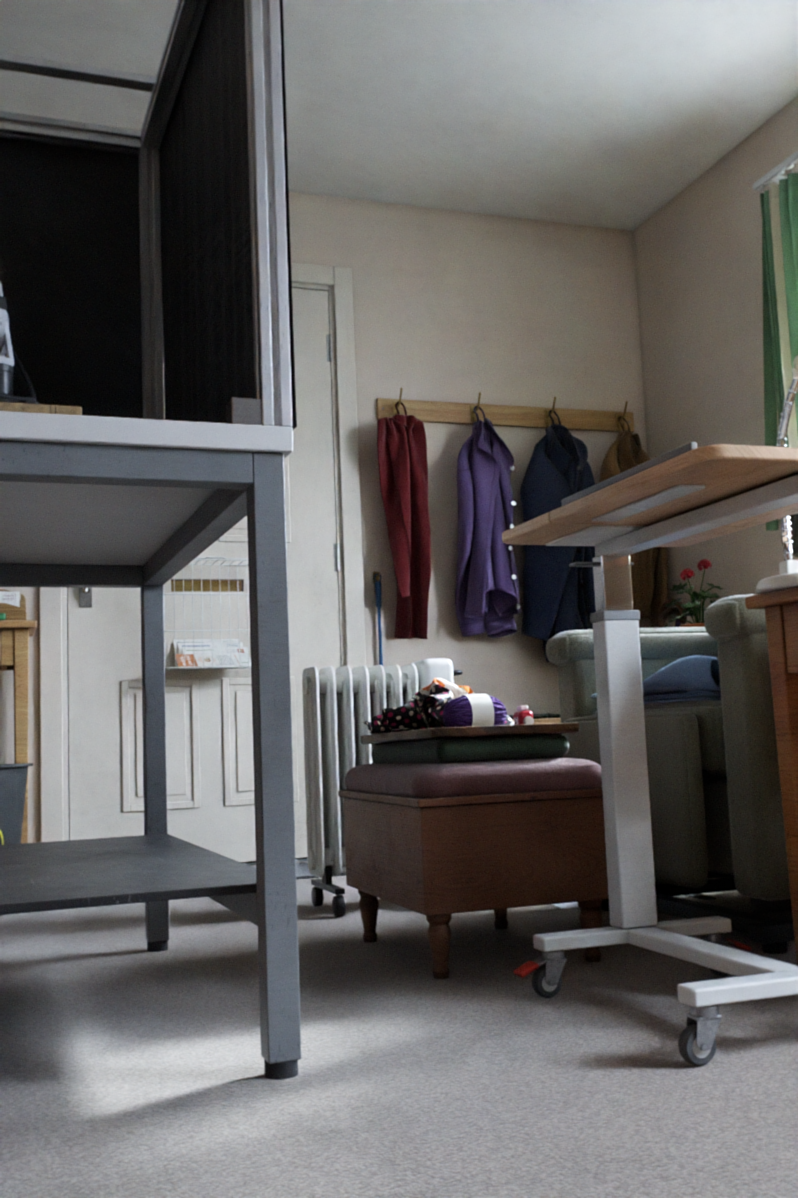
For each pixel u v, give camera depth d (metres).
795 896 1.881
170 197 2.477
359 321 4.340
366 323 4.348
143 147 2.584
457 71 3.573
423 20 3.311
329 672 2.867
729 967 1.605
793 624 1.886
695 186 4.345
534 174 4.255
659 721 2.247
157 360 2.539
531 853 2.055
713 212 4.236
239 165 1.878
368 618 4.212
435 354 4.423
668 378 4.521
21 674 3.527
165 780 2.426
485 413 4.441
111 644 3.914
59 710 3.818
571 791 2.085
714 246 4.230
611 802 1.898
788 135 3.835
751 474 1.487
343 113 3.787
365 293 4.361
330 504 4.220
